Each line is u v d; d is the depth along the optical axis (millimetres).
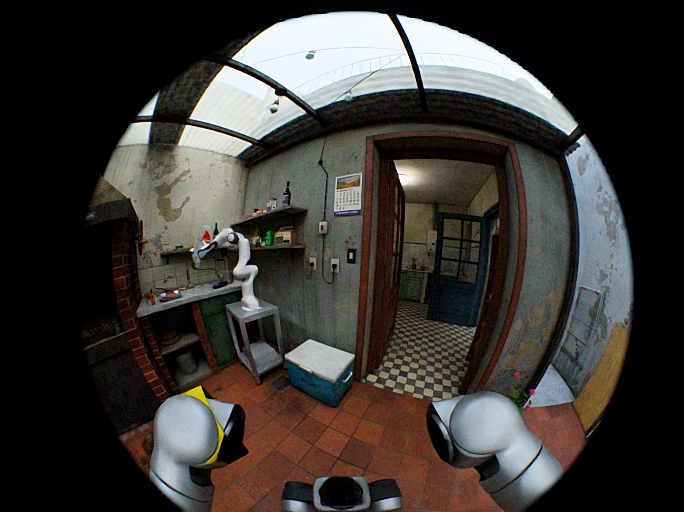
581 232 600
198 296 1044
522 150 456
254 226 1737
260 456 592
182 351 1078
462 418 92
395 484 223
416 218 4205
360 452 753
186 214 1085
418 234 4287
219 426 74
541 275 643
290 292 1637
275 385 1302
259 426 832
